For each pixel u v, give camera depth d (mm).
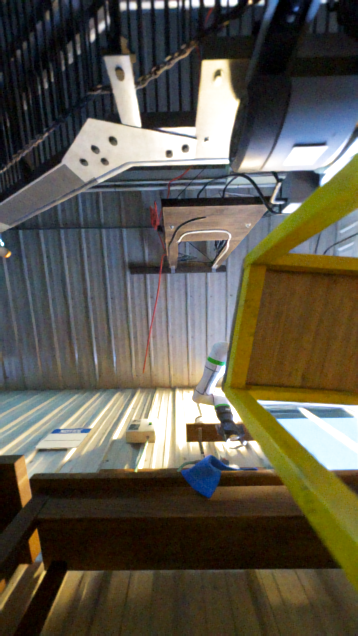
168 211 852
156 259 1900
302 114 283
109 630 451
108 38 264
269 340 381
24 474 546
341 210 169
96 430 1293
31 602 461
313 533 523
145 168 1800
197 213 874
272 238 254
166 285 1921
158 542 531
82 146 406
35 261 1910
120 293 1952
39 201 588
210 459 531
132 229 1859
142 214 1821
